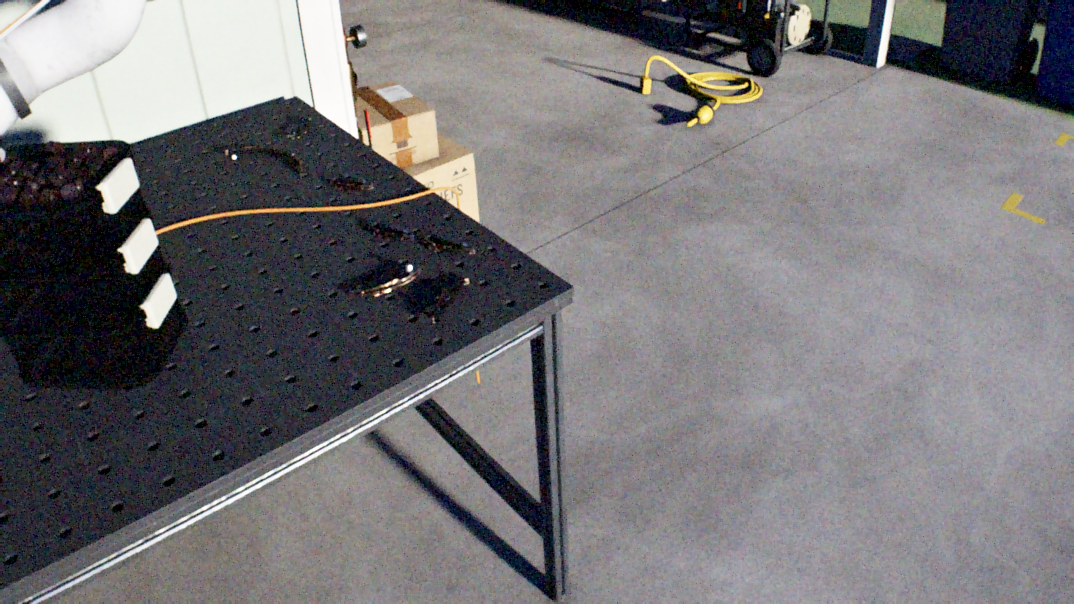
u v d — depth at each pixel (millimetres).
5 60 659
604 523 1335
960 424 1522
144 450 617
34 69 701
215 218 993
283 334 776
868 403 1598
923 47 3894
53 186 621
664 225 2295
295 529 1299
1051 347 1730
